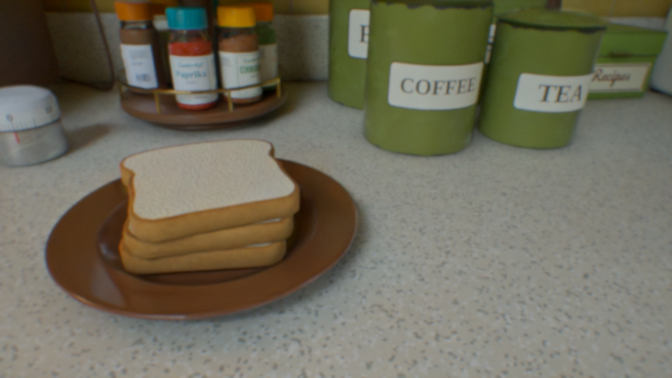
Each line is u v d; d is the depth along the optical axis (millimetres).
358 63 538
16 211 322
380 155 431
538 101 431
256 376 198
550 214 335
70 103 563
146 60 492
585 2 711
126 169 274
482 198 356
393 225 316
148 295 220
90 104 561
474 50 392
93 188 357
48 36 569
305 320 230
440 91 399
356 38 526
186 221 227
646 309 243
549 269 274
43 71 553
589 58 416
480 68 411
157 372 199
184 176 267
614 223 325
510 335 224
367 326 227
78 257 246
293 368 203
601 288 258
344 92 568
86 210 291
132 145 441
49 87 630
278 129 492
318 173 346
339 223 283
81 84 624
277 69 532
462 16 371
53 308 234
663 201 358
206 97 456
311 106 574
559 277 267
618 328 230
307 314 234
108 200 305
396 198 353
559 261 281
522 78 429
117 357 206
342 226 279
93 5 537
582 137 490
